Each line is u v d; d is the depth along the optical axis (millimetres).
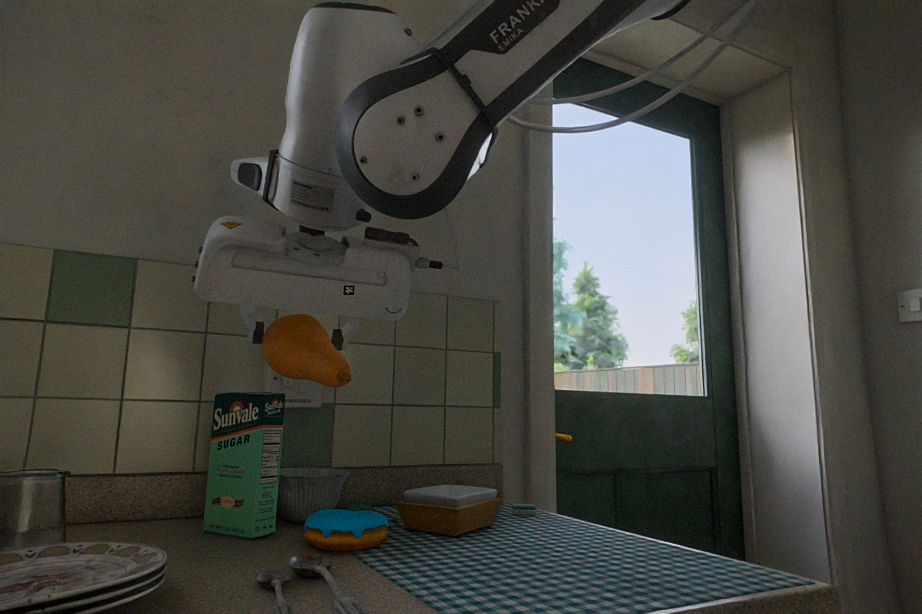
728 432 1772
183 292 920
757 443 1740
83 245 873
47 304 839
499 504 851
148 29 958
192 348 914
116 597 486
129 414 863
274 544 718
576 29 387
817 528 1570
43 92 878
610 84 1751
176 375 899
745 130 1879
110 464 844
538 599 526
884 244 1732
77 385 839
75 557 536
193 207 951
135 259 896
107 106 914
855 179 1819
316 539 681
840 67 1896
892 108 1756
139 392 873
